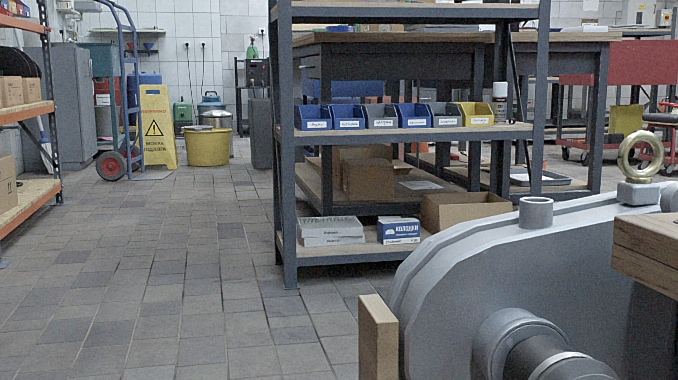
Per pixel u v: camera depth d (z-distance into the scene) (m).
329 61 2.552
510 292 0.685
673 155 4.423
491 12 2.212
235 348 1.777
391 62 2.619
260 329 1.904
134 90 7.328
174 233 3.033
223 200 3.787
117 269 2.489
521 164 3.534
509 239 0.676
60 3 6.279
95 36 7.502
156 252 2.714
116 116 6.027
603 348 0.718
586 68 2.804
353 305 2.088
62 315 2.027
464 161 3.814
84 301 2.146
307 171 3.483
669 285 0.388
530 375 0.577
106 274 2.427
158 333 1.878
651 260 0.403
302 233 2.311
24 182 3.572
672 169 4.464
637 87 5.337
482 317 0.684
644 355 0.430
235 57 7.775
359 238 2.354
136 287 2.279
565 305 0.700
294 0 2.252
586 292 0.702
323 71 2.555
